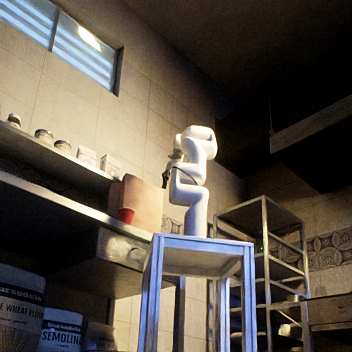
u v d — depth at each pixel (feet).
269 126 10.487
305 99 9.796
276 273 9.914
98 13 9.572
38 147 6.633
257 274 10.091
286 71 12.192
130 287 6.473
